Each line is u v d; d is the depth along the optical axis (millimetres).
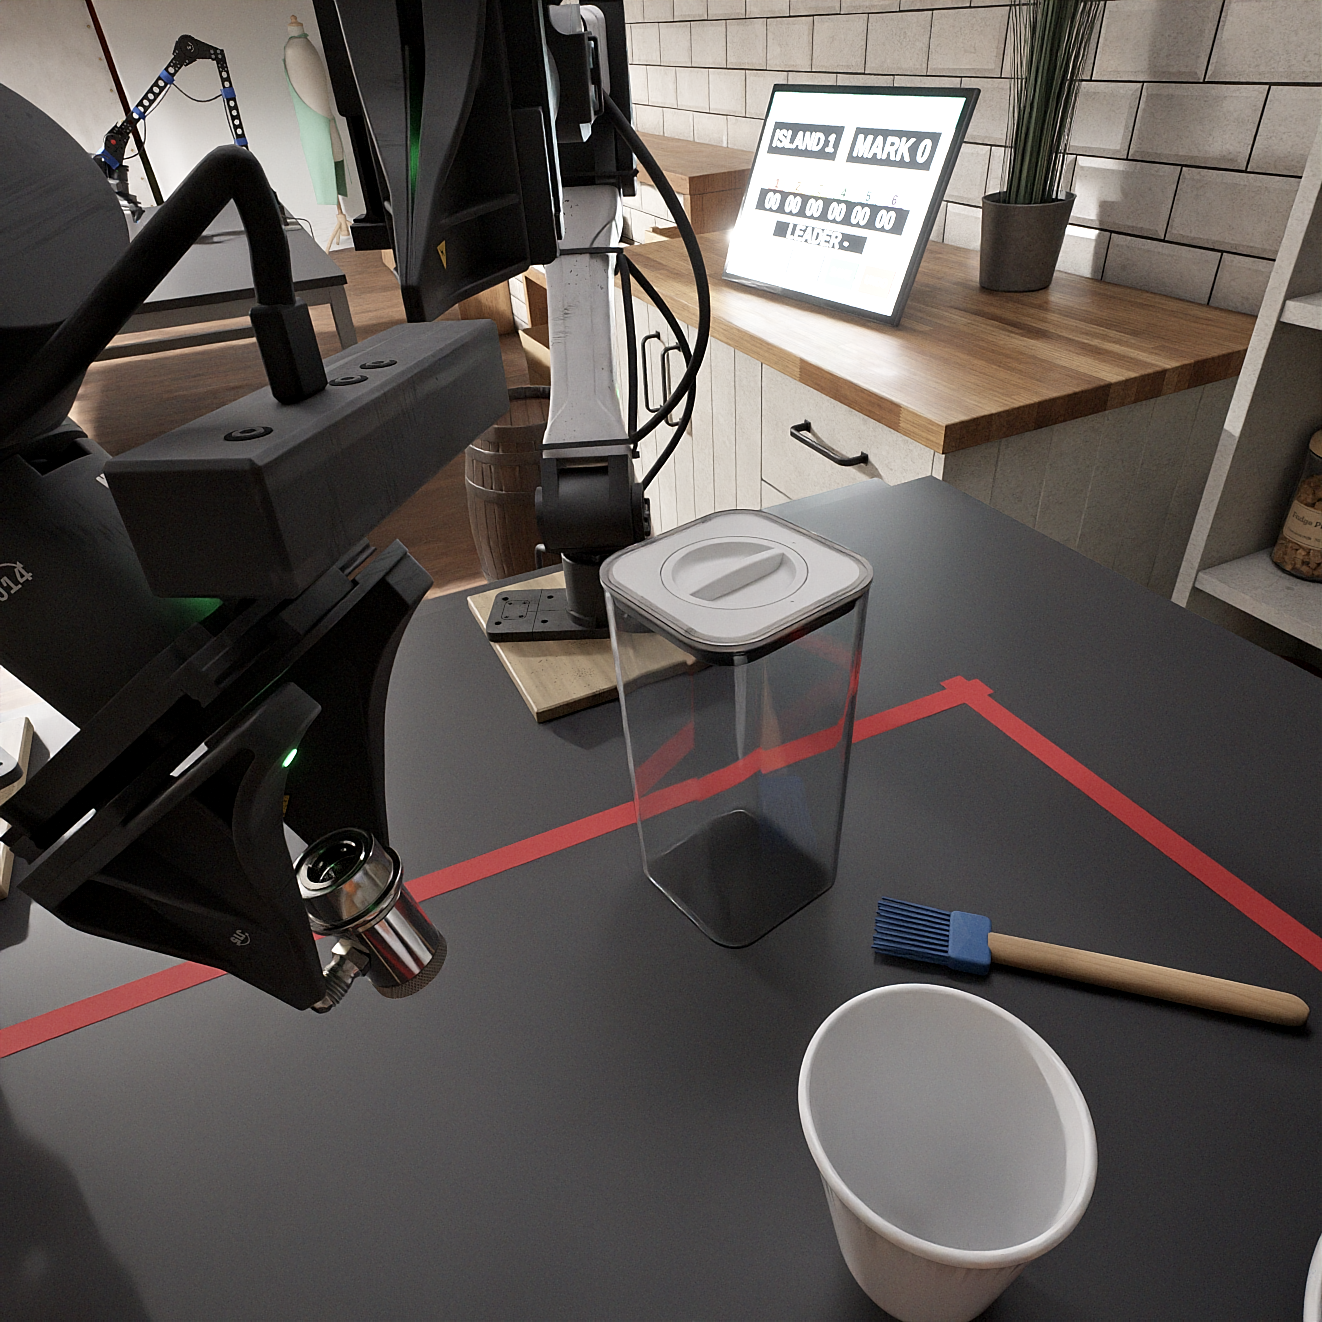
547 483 700
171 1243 424
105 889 261
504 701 740
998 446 1150
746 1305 389
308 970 275
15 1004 534
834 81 2020
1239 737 655
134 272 171
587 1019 501
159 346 4262
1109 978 492
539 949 541
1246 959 509
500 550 2275
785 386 1408
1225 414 1293
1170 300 1418
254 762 209
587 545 725
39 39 6032
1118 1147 432
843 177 1447
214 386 4397
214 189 170
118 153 3137
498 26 310
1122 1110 446
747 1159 436
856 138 1425
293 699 219
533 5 321
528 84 340
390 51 301
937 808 615
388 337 245
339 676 285
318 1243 419
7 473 223
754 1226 413
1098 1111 446
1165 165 1398
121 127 3129
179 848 254
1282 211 1266
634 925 551
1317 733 654
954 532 926
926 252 1784
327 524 176
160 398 4290
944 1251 294
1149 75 1383
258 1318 397
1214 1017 483
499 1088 472
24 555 223
